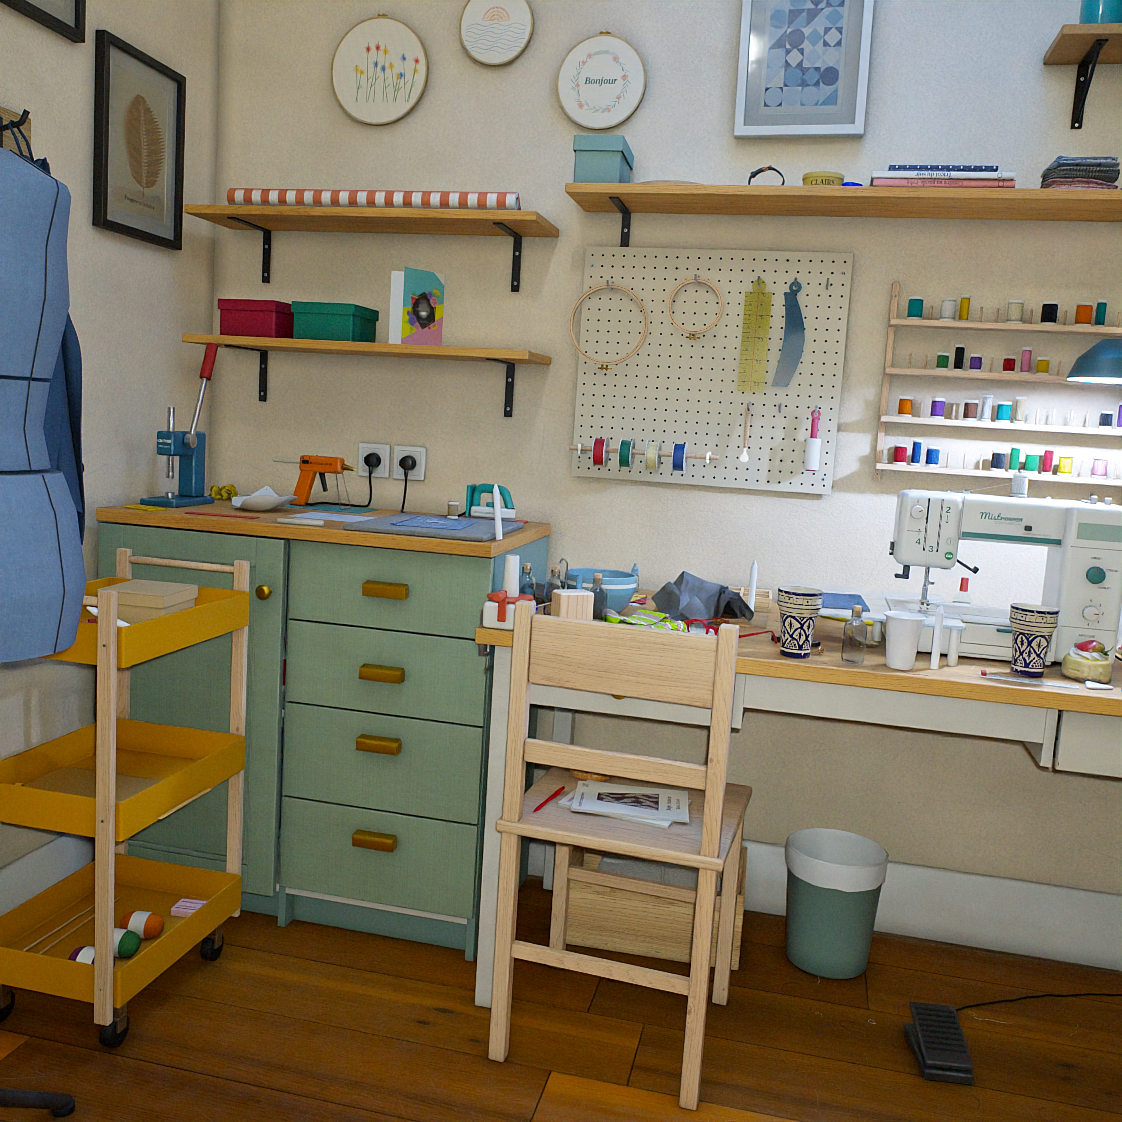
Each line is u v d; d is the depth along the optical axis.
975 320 2.346
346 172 2.643
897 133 2.341
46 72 2.111
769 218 2.423
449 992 2.141
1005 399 2.349
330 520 2.354
